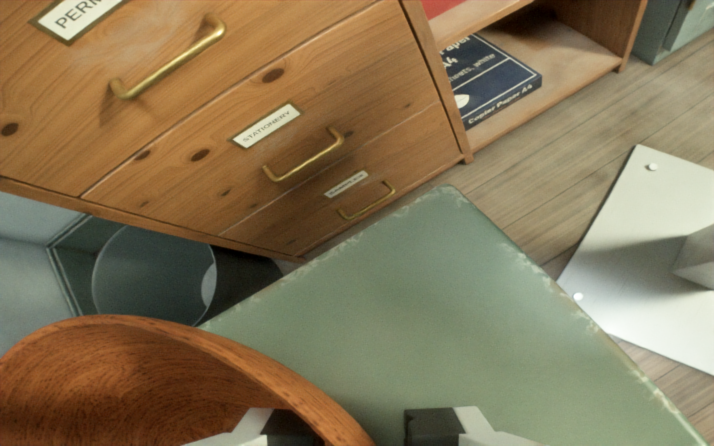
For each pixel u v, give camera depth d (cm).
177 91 37.9
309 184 66.6
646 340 70.7
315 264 13.3
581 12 79.8
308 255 97.0
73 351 10.2
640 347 71.6
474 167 92.1
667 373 68.5
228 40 35.5
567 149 87.3
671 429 9.0
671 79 84.5
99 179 43.3
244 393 11.1
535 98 85.4
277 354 12.8
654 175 79.1
